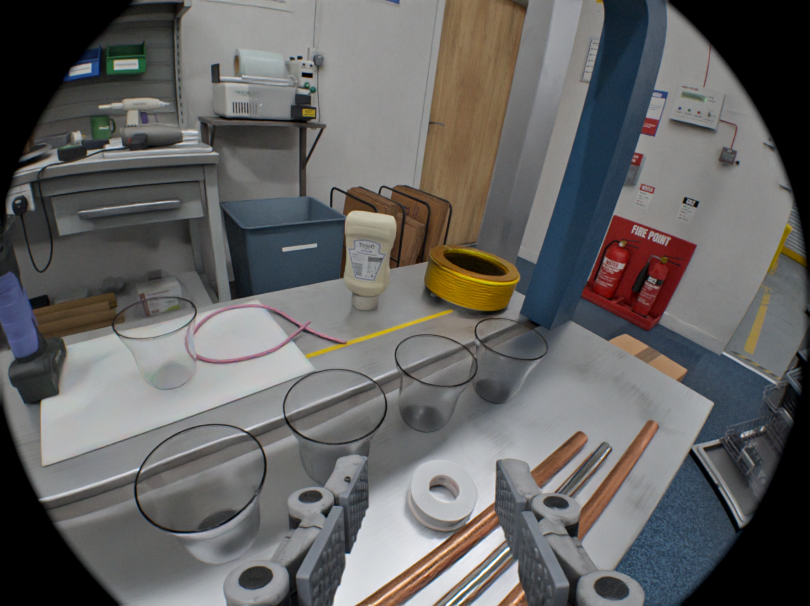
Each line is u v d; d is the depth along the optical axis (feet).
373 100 6.790
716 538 3.334
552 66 1.989
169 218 3.713
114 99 4.265
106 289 4.917
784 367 6.835
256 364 1.346
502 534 0.892
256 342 1.463
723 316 6.816
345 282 1.746
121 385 1.150
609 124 1.376
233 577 0.256
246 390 1.224
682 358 6.696
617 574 0.249
